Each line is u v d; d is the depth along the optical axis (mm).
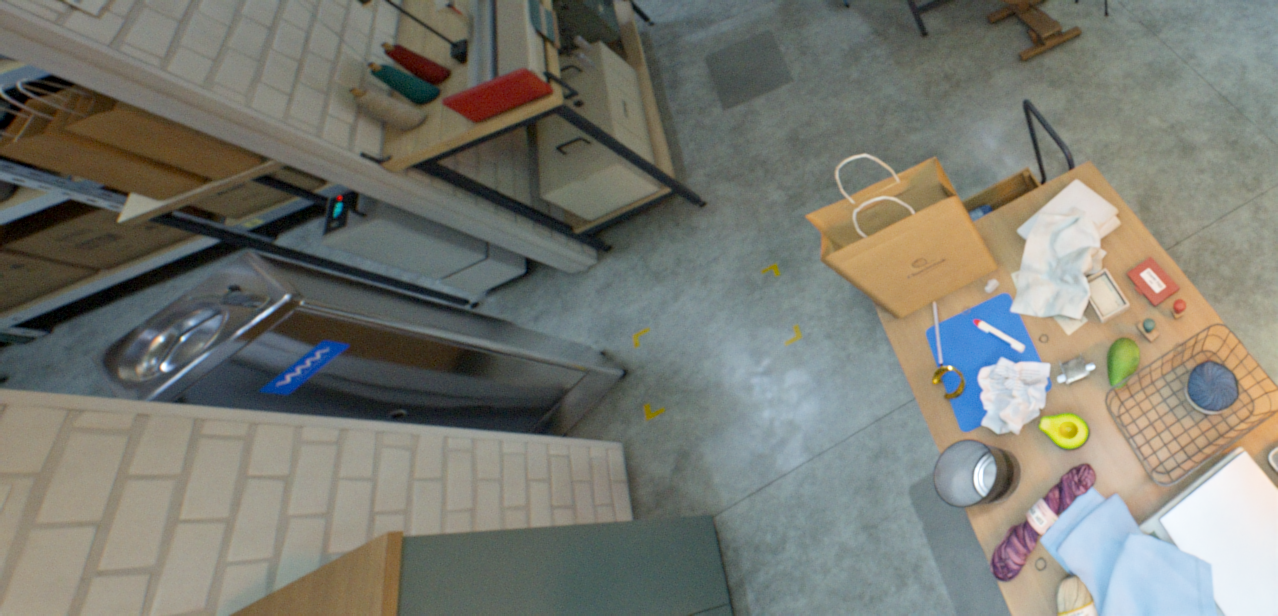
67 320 2337
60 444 857
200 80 1310
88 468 867
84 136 1321
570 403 1833
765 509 1726
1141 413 918
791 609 1580
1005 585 806
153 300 2357
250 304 1152
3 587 753
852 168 2432
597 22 2400
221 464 999
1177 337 982
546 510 1501
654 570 1362
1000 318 1024
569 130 2146
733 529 1703
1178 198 2212
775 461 1800
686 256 2255
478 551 1035
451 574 976
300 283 1247
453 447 1374
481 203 1883
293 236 2485
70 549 814
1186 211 2177
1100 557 790
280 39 1548
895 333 1029
